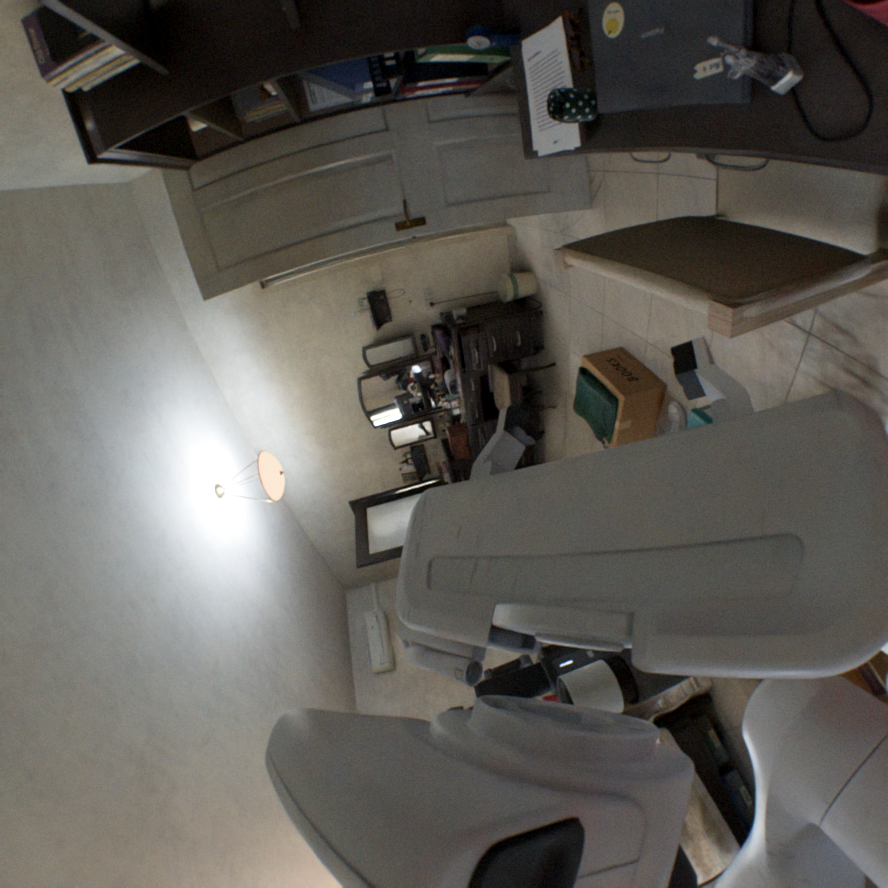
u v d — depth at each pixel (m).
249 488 3.161
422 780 0.055
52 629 0.918
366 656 4.409
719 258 0.368
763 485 0.078
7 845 0.400
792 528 0.068
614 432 1.792
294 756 0.060
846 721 0.147
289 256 1.581
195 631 1.808
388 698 3.948
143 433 1.852
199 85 0.607
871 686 0.655
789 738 0.176
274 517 3.542
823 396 0.072
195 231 1.412
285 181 1.411
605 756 0.074
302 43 0.611
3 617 0.732
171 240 2.195
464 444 3.451
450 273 2.897
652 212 1.313
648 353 1.708
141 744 1.085
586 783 0.063
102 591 1.244
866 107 0.156
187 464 2.264
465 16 0.632
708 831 1.063
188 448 2.323
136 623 1.384
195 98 0.625
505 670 2.228
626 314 1.784
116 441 1.600
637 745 0.076
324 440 3.610
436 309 3.065
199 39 0.531
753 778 1.215
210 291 1.569
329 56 0.649
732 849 0.955
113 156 0.678
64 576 1.062
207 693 1.678
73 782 0.703
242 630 2.307
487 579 0.142
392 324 3.064
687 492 0.095
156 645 1.459
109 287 1.667
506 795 0.054
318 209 1.504
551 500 0.134
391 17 0.610
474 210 1.633
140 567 1.548
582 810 0.051
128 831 0.782
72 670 0.933
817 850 0.130
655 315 1.560
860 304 0.619
